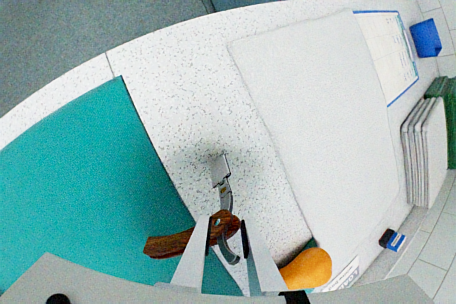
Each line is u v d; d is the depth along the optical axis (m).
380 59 0.367
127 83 0.205
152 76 0.214
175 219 0.232
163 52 0.216
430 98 0.468
